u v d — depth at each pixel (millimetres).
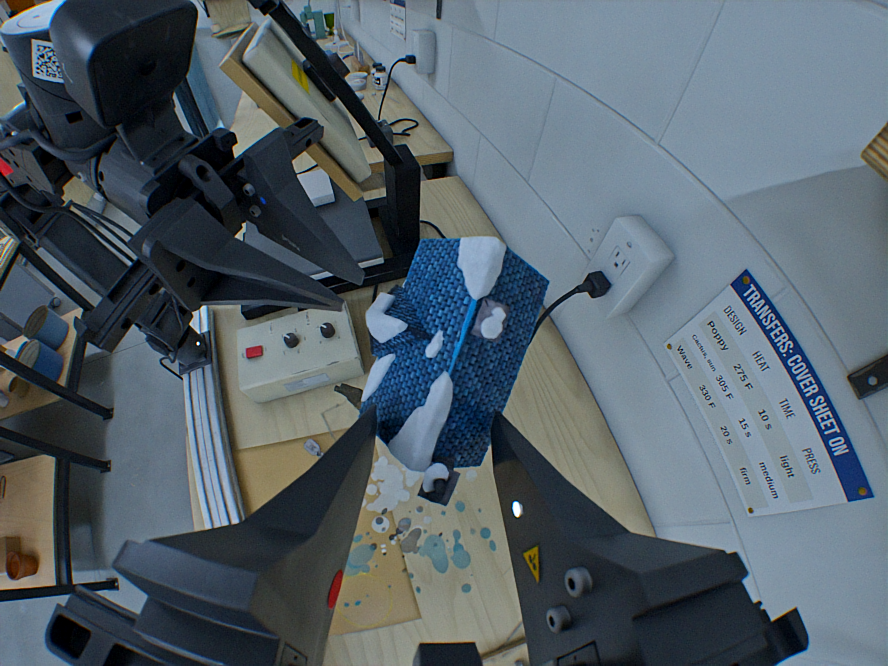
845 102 90
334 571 72
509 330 110
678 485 353
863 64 68
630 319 400
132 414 1273
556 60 352
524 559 77
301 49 302
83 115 86
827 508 150
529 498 78
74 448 1140
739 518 253
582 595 51
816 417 167
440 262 113
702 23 159
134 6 50
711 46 164
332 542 69
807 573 158
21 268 1236
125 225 2001
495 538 410
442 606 361
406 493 441
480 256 95
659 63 222
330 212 552
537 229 561
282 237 160
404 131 847
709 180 230
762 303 210
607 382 480
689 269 287
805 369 176
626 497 434
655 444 392
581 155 391
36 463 820
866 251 111
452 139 785
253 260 124
